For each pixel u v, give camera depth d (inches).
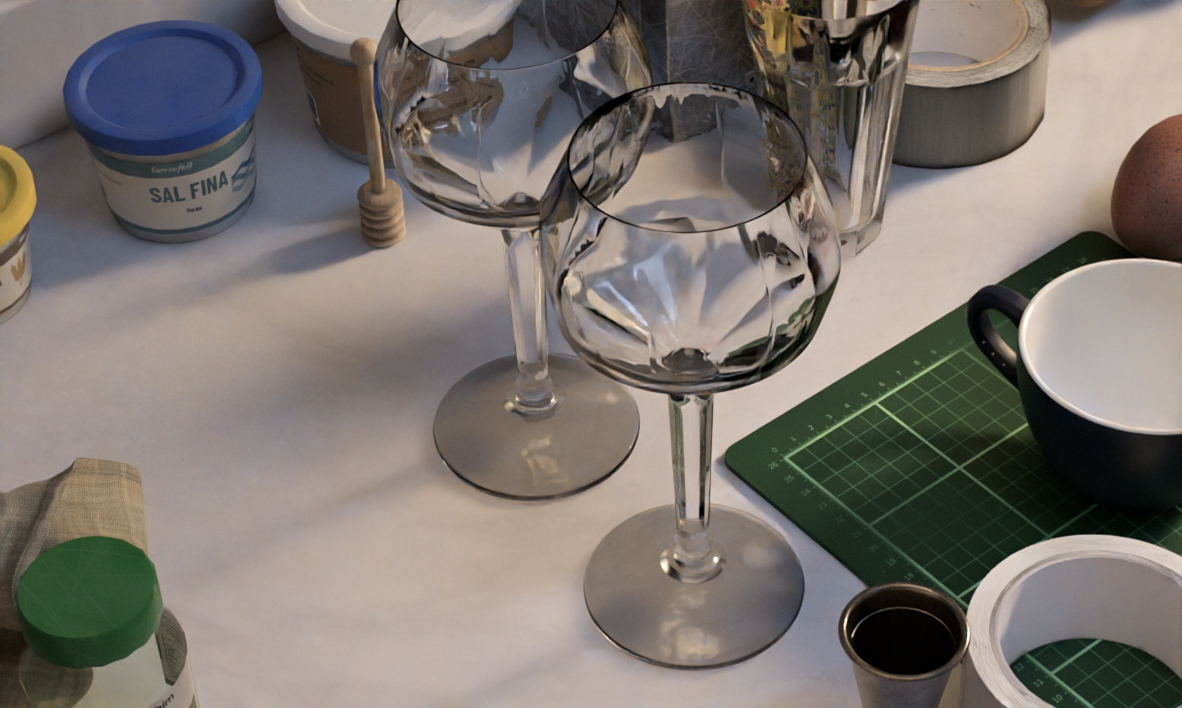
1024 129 49.19
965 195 48.51
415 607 41.98
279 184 49.79
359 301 47.29
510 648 41.26
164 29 48.87
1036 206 48.18
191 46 48.58
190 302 47.51
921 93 47.97
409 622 41.76
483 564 42.56
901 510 42.77
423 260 48.00
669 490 43.53
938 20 51.12
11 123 50.48
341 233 48.67
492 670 40.96
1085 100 50.32
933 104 48.08
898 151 49.01
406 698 40.65
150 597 37.08
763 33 44.07
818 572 42.06
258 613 42.06
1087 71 50.96
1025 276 46.65
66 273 48.27
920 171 49.07
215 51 48.43
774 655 40.88
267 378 45.97
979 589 39.09
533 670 40.92
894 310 46.38
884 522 42.60
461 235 48.45
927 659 37.51
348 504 43.69
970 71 48.07
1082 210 48.03
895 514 42.71
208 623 41.97
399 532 43.17
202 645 41.64
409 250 48.22
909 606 37.20
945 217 48.09
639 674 40.75
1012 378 43.57
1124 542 39.61
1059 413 40.57
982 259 47.22
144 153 46.70
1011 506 42.70
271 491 44.00
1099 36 51.74
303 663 41.26
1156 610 39.67
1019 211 48.10
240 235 48.78
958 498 42.89
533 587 42.15
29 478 44.52
